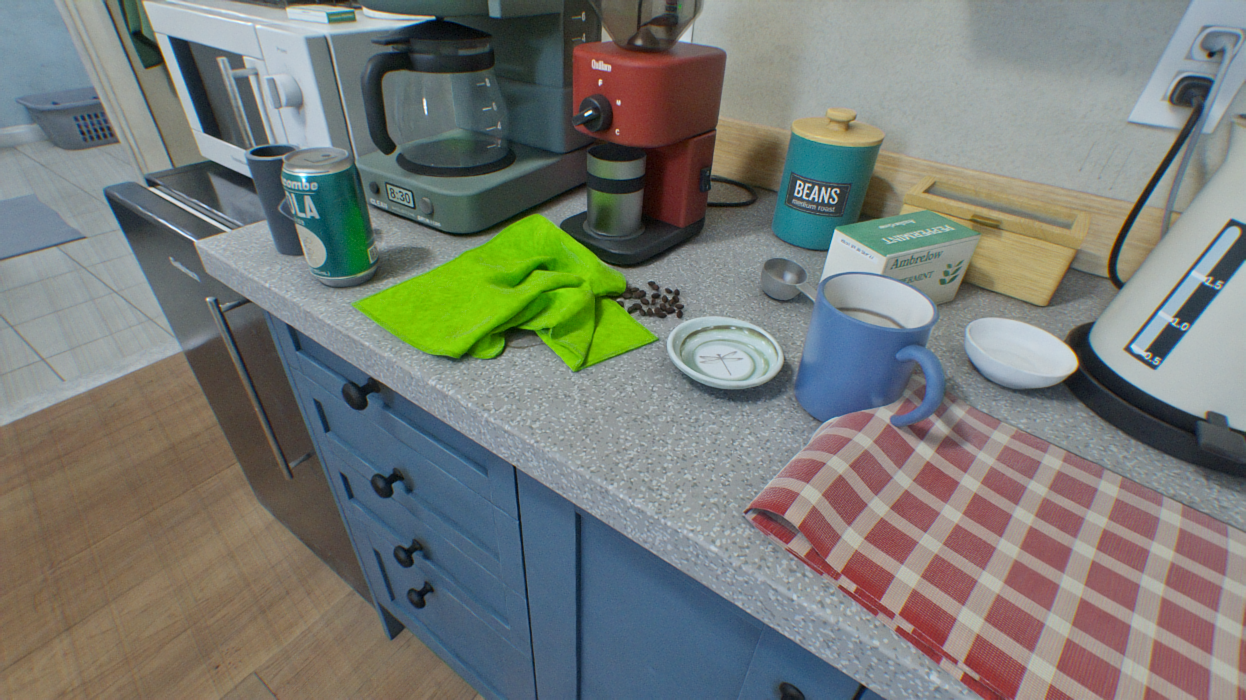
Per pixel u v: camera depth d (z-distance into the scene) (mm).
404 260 617
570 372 473
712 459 400
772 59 777
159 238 867
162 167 1678
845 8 701
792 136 650
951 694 283
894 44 689
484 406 434
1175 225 435
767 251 678
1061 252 565
